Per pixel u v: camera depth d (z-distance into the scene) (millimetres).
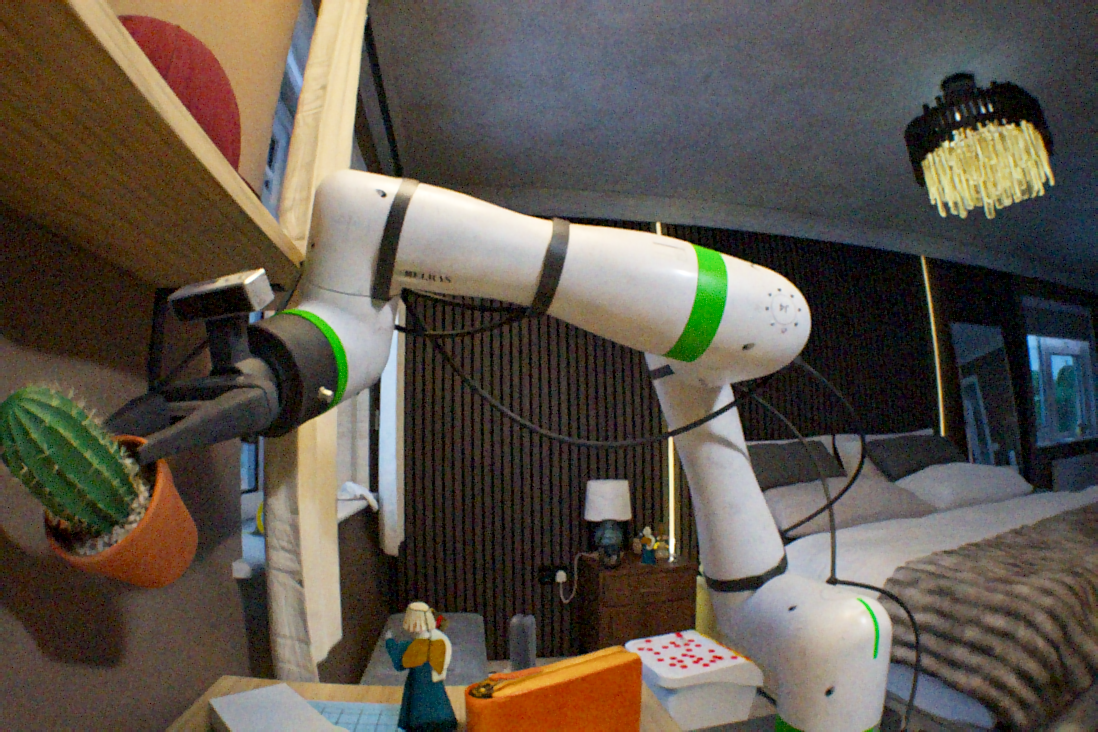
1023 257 3027
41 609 325
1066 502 1473
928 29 1214
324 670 1205
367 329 490
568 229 485
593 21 1425
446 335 568
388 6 1330
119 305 477
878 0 1156
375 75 1386
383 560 2261
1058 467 2879
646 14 1381
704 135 2062
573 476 2528
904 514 1869
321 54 811
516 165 2367
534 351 2580
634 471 2575
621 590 2084
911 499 1908
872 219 2761
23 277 326
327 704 583
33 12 138
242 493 1225
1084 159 1637
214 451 718
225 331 360
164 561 270
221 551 718
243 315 374
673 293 476
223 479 745
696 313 483
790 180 2399
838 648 473
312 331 426
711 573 693
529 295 495
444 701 548
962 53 1272
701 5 1319
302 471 849
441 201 462
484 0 1334
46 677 310
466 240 462
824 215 2776
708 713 1279
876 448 2496
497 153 2254
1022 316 3083
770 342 498
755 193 2576
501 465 2507
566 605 2430
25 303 331
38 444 188
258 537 982
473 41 1518
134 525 252
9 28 140
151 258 456
